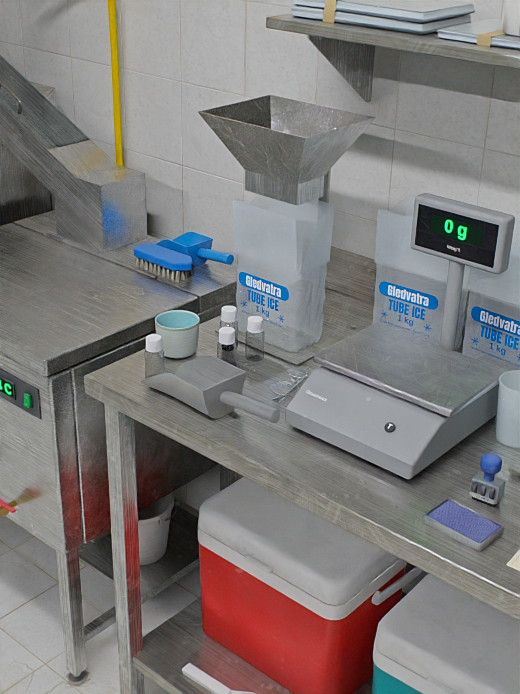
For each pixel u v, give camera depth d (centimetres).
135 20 242.6
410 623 184.1
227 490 213.9
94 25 253.0
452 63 189.5
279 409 176.1
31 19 269.0
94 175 237.7
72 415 198.5
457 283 172.3
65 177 238.7
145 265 229.1
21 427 203.6
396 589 202.9
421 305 190.5
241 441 166.3
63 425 197.5
